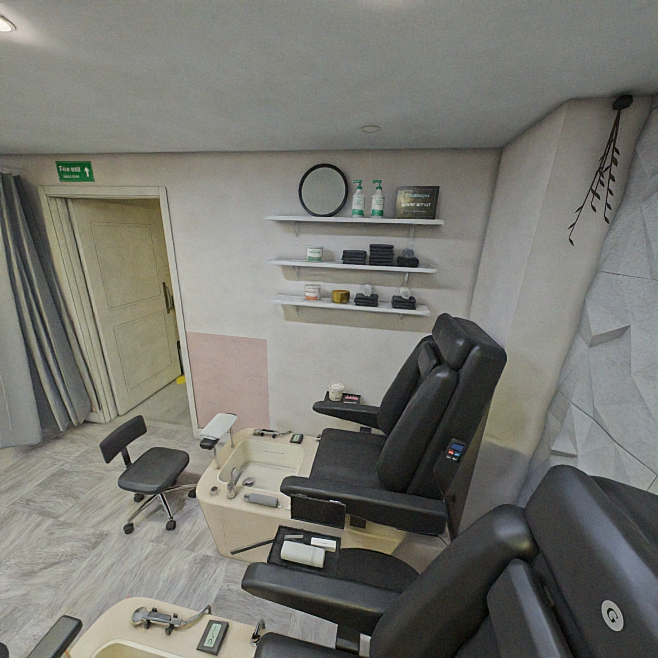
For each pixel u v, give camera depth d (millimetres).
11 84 1036
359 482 1520
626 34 684
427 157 1638
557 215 1116
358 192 1652
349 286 1954
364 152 1687
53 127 1479
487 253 1639
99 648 1014
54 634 917
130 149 1847
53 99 1148
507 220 1415
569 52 756
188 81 972
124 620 1088
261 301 2108
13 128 1516
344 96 1039
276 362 2250
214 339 2286
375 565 1499
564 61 794
